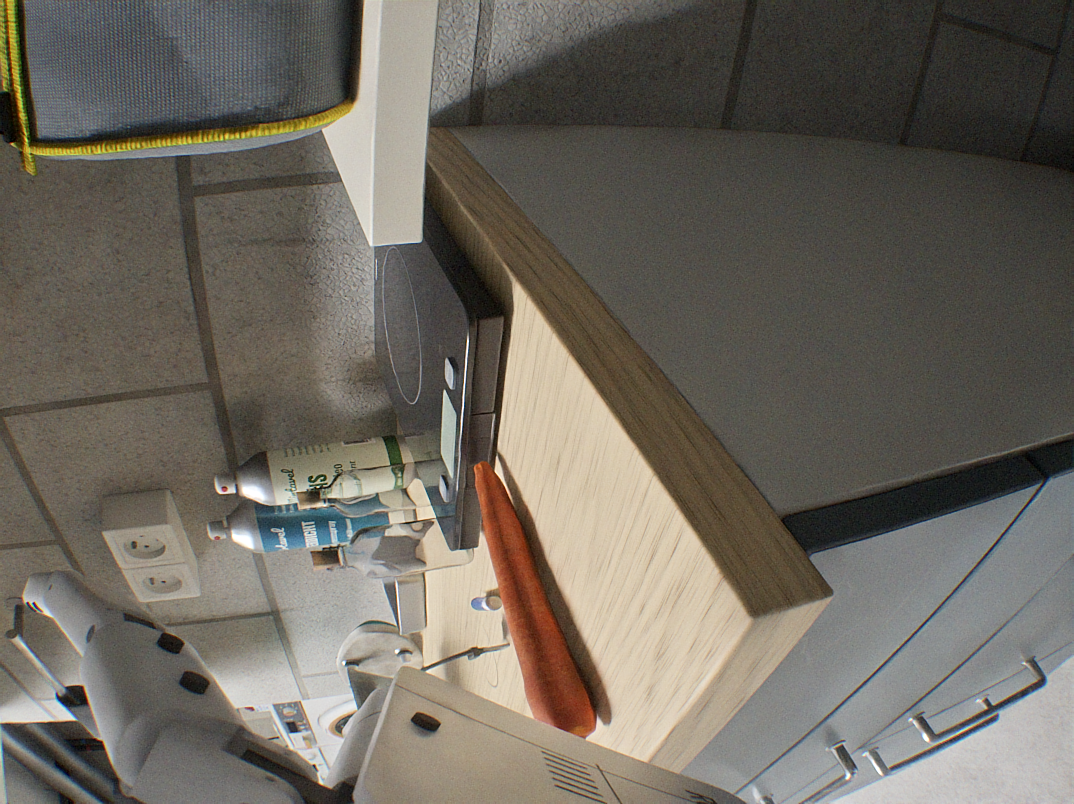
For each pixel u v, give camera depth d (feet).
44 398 1.913
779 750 1.519
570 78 1.745
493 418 1.330
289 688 3.413
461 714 0.416
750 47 1.795
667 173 1.605
